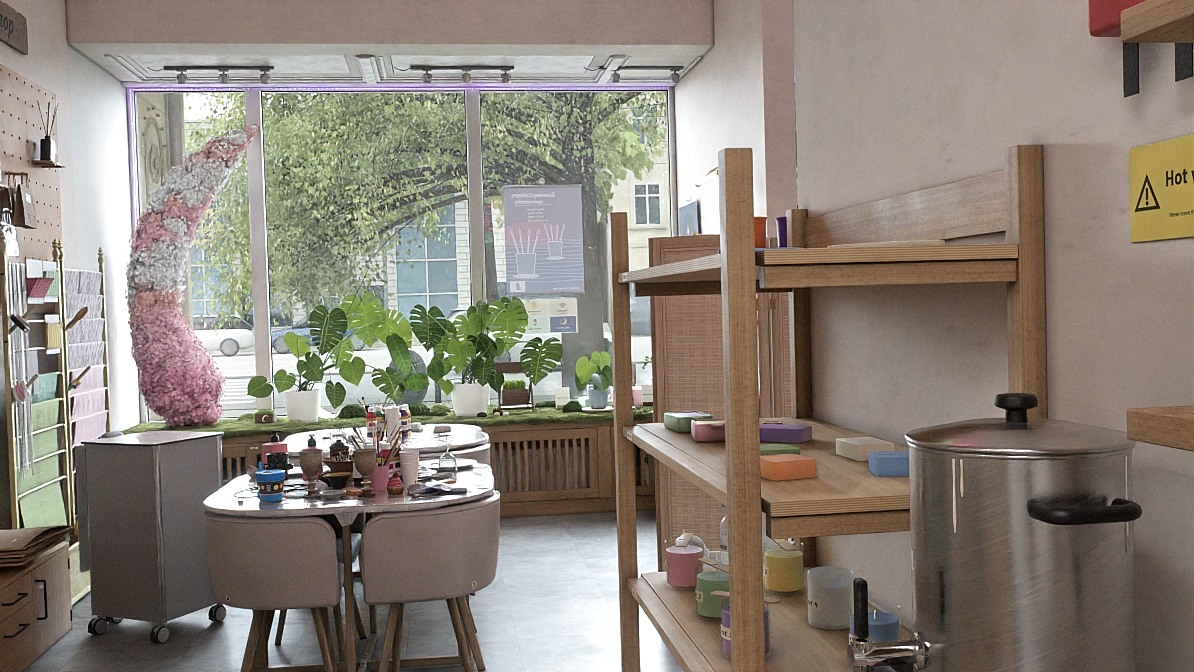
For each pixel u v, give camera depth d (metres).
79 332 6.248
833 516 1.320
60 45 6.484
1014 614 0.997
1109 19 1.134
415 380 7.748
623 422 2.155
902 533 1.793
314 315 7.659
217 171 7.365
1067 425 1.052
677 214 8.419
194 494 4.956
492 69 7.599
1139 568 1.181
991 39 1.454
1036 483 0.987
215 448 5.078
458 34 6.929
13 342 5.250
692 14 7.133
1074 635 0.990
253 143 7.957
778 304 4.971
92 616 5.256
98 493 4.902
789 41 6.149
